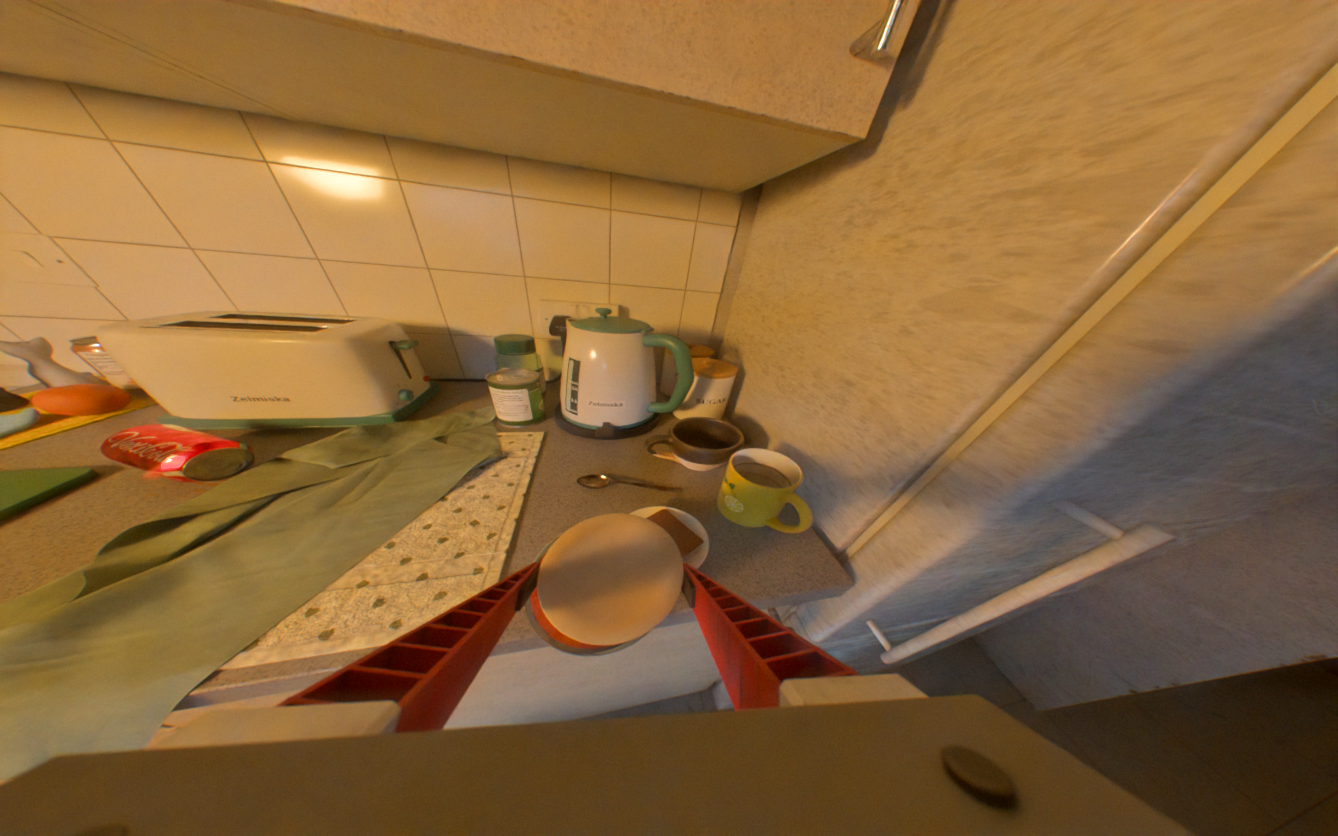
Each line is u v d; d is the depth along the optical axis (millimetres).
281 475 356
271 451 409
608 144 368
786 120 263
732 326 643
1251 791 738
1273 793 739
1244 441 212
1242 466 248
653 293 632
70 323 494
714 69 235
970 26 229
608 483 407
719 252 605
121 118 378
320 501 329
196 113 385
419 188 467
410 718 55
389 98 304
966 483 234
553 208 512
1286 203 125
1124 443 177
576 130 336
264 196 442
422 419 499
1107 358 169
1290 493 346
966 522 235
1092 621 748
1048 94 190
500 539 316
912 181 273
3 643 196
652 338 449
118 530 290
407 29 199
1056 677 803
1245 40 132
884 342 301
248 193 438
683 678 576
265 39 226
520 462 432
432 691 61
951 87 242
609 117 295
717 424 486
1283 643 534
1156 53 153
